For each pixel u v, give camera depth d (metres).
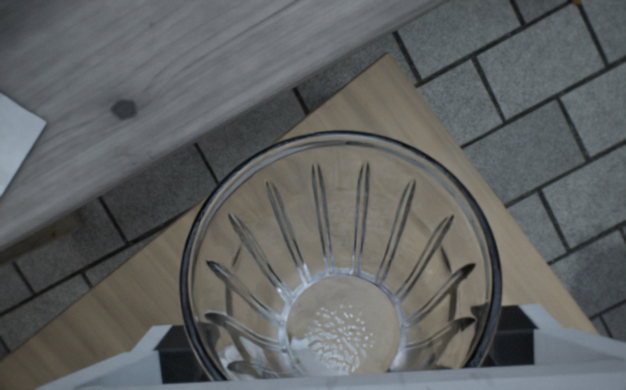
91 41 0.246
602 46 1.133
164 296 0.408
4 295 1.201
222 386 0.080
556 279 0.408
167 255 0.404
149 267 0.405
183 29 0.246
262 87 0.249
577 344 0.102
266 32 0.246
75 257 1.191
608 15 1.125
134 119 0.251
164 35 0.246
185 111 0.251
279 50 0.247
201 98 0.250
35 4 0.244
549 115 1.152
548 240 1.189
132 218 1.179
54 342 0.413
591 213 1.183
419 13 0.249
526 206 1.180
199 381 0.121
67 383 0.101
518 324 0.115
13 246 0.908
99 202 1.175
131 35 0.246
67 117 0.251
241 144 1.157
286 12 0.245
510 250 0.405
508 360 0.113
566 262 1.197
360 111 0.390
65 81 0.249
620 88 1.147
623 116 1.156
